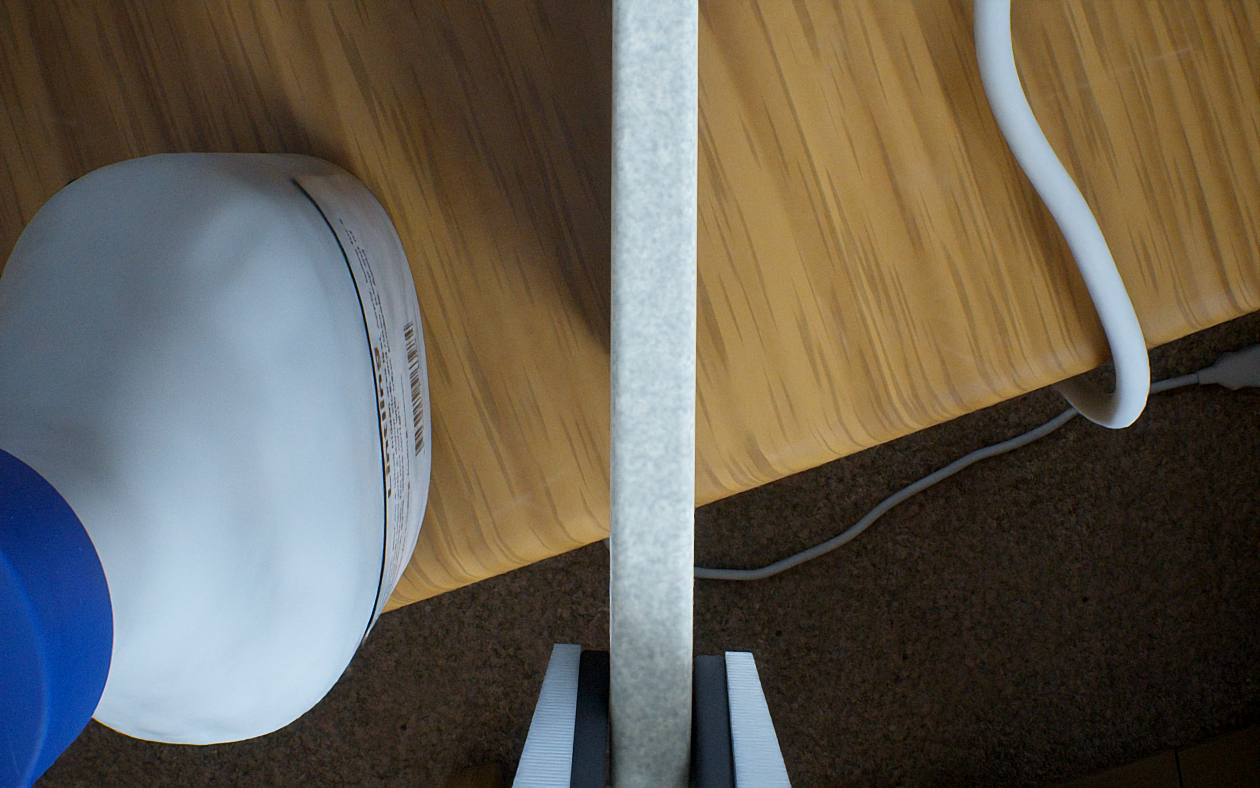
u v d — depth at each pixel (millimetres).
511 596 1072
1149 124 301
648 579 103
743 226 304
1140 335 296
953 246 304
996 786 1089
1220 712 1083
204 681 196
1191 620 1074
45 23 299
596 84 301
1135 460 1059
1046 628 1075
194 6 299
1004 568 1069
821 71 300
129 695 189
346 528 223
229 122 302
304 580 213
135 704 194
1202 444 1058
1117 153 302
